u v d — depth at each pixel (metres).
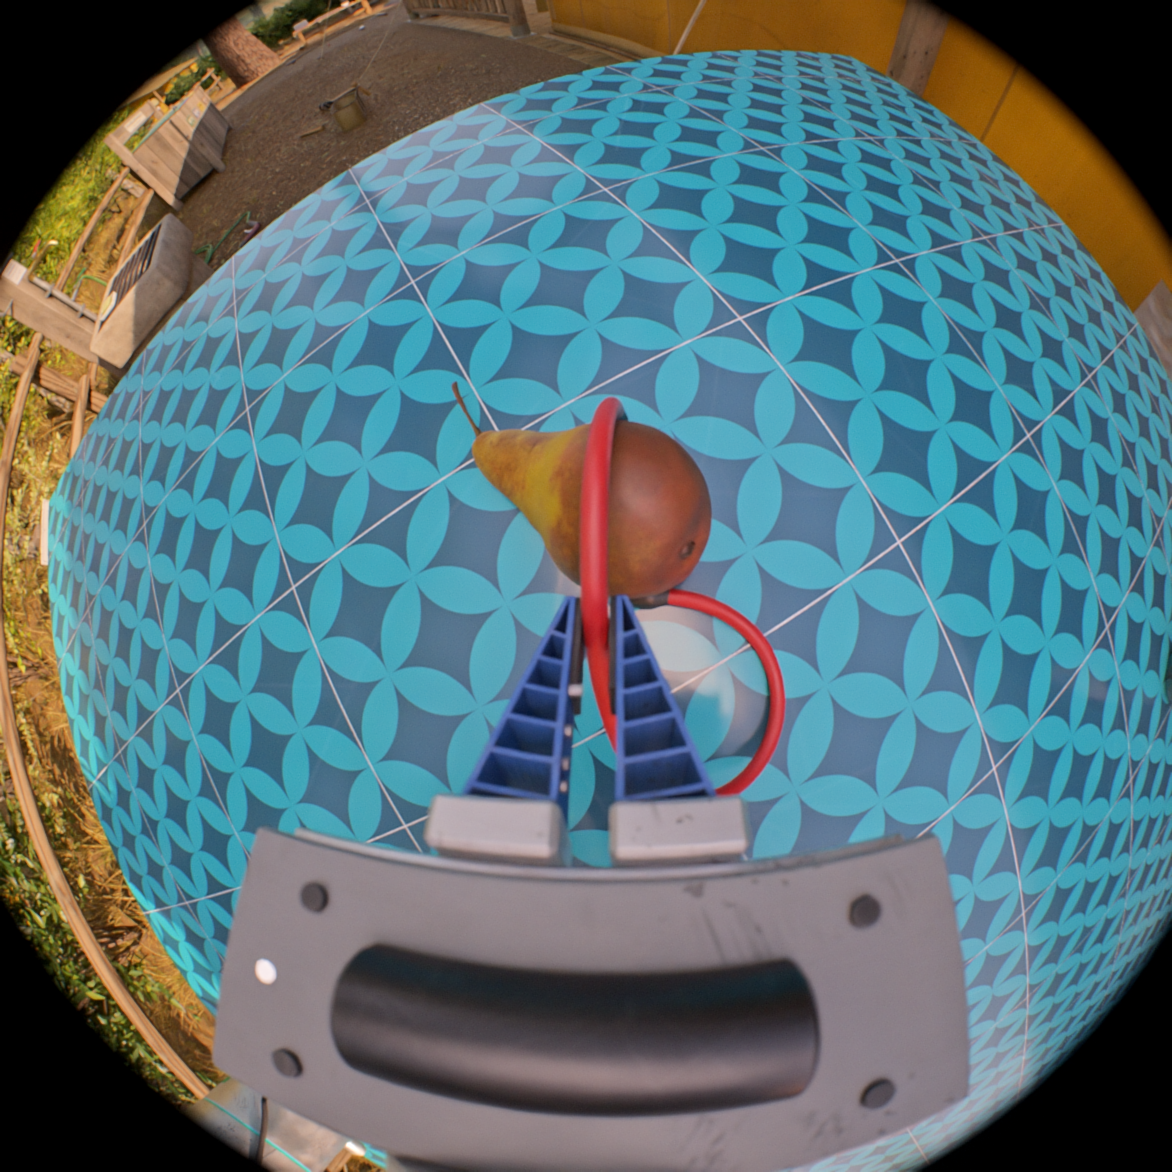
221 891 0.227
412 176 0.279
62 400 1.433
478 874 0.071
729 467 0.224
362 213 0.278
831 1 0.395
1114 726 0.174
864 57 0.557
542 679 0.125
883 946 0.052
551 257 0.249
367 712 0.229
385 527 0.239
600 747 0.215
